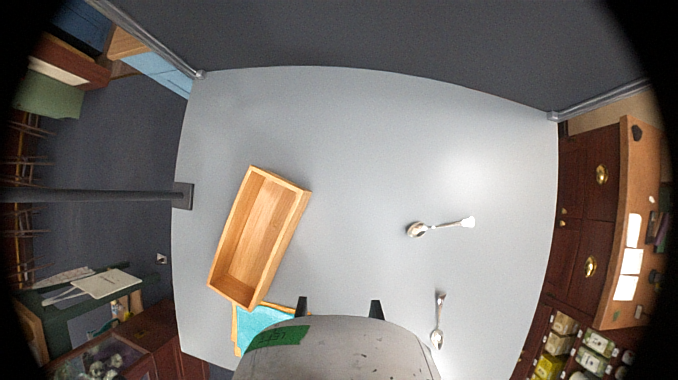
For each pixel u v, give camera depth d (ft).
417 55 1.025
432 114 1.244
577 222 2.220
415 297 1.268
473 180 1.232
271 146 1.317
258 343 0.193
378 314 0.285
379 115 1.268
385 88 1.262
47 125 5.008
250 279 1.301
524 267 1.206
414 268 1.267
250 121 1.325
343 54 1.132
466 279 1.242
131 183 4.583
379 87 1.264
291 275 1.320
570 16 0.467
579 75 0.717
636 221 1.445
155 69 2.010
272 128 1.315
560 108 1.059
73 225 4.871
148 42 0.836
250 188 1.147
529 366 2.701
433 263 1.258
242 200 1.114
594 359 1.730
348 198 1.289
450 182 1.244
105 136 4.674
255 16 0.819
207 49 1.064
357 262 1.291
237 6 0.741
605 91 0.731
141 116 4.540
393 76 1.256
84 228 4.811
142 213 4.560
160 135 4.485
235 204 1.073
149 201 4.533
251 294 1.228
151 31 0.817
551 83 0.868
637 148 1.448
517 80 0.965
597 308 1.666
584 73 0.690
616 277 1.500
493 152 1.216
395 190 1.269
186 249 1.375
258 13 0.799
